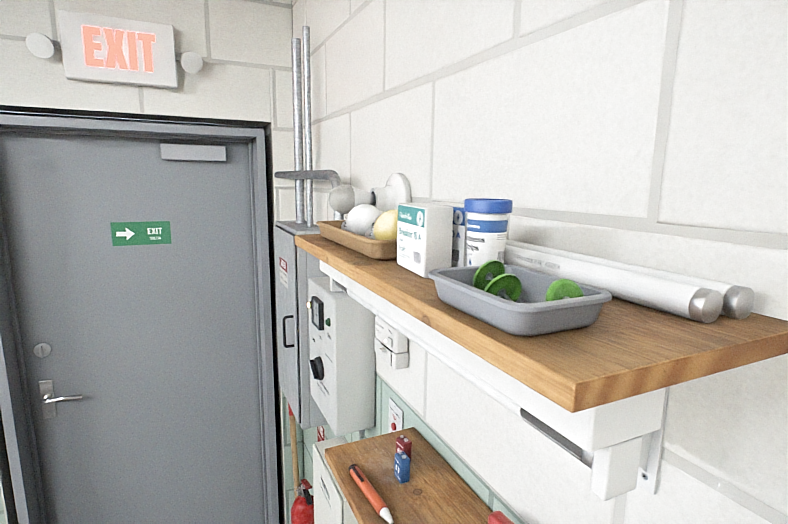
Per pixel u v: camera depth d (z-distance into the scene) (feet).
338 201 2.909
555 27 1.803
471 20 2.296
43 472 5.714
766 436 1.219
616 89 1.568
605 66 1.602
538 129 1.918
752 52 1.191
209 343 6.314
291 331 4.932
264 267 5.995
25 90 4.657
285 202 5.971
